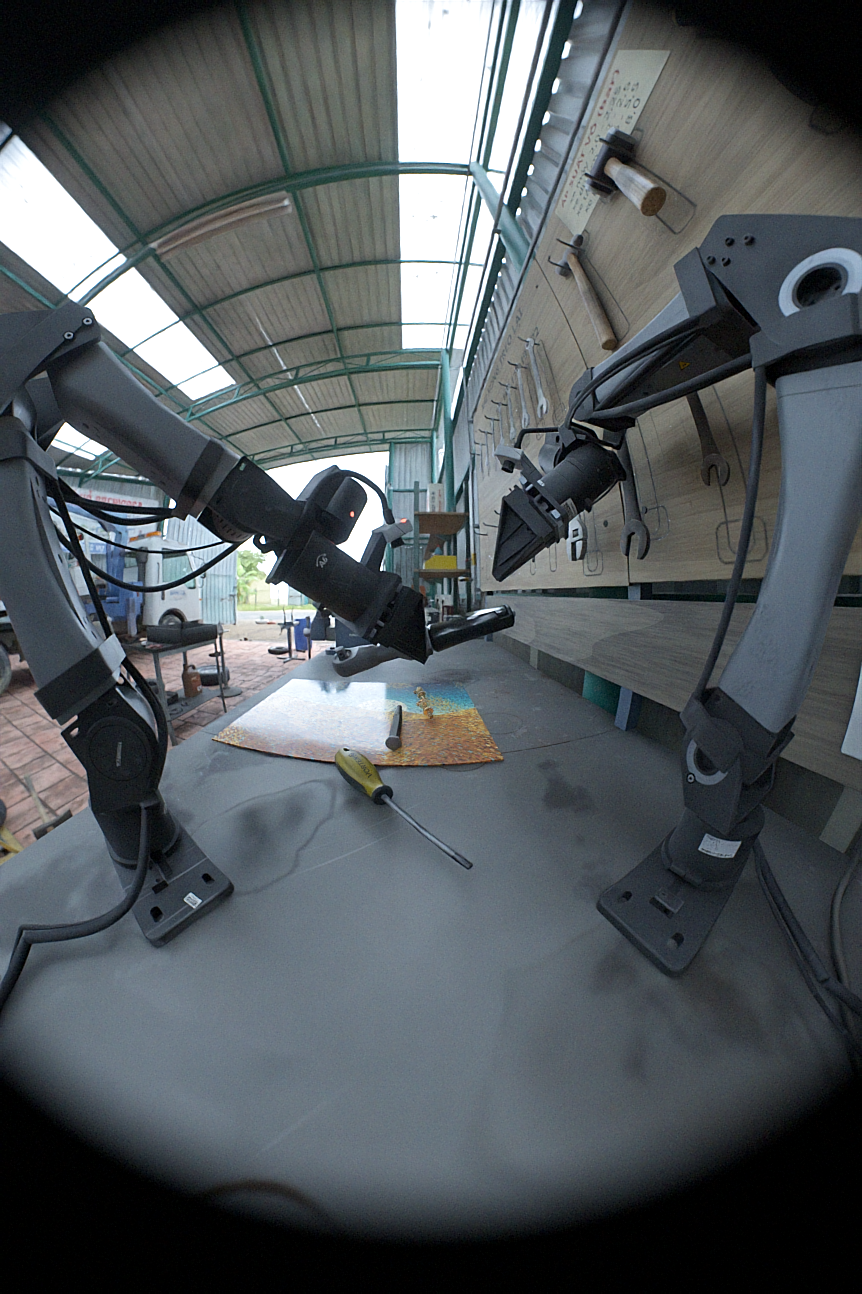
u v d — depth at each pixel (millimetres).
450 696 583
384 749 359
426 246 1330
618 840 147
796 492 50
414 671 801
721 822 69
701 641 218
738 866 54
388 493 5813
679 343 84
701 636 219
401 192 688
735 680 95
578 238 166
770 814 82
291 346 2662
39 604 54
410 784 283
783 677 62
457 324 2512
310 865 144
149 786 103
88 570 104
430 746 371
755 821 61
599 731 366
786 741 62
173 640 1519
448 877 145
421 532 2271
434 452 5888
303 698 535
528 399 622
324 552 258
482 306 1321
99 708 84
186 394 2740
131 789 86
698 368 100
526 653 1197
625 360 123
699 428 151
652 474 270
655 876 91
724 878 56
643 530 266
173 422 117
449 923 101
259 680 3096
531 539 310
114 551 2792
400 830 204
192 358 2080
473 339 1729
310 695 557
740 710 88
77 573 1665
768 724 65
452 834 198
